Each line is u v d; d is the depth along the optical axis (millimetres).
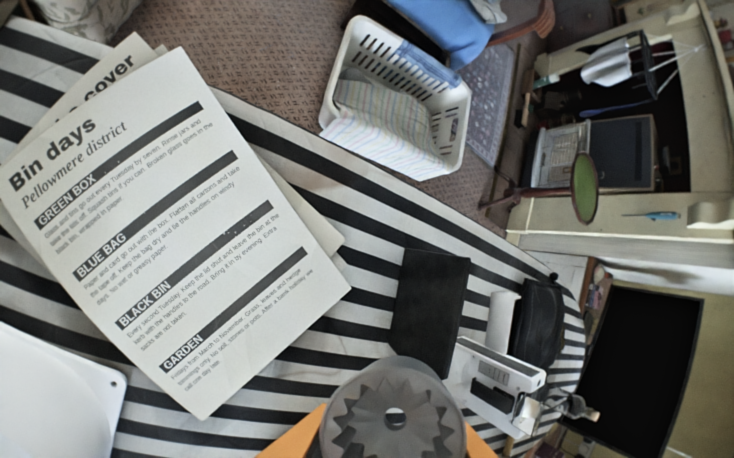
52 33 109
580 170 978
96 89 125
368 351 230
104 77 126
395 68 997
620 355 879
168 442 157
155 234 145
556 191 1127
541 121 1727
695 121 749
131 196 138
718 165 653
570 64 1425
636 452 616
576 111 1746
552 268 1256
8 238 109
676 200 788
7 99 101
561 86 1606
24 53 102
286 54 918
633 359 828
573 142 1242
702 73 722
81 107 119
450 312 182
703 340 789
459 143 1014
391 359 104
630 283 1193
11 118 104
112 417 134
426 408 91
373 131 816
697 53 739
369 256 226
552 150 1377
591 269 1070
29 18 396
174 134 147
